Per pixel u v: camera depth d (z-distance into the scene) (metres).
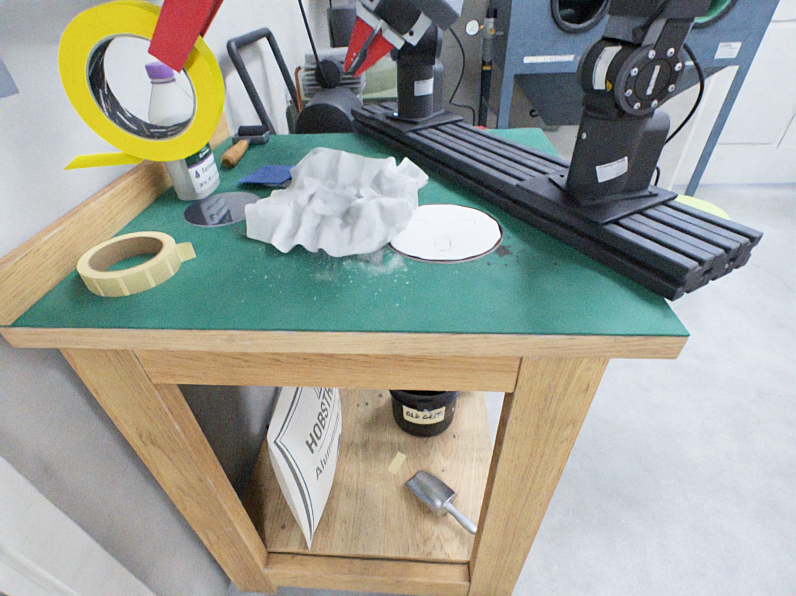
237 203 0.625
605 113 0.432
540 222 0.514
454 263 0.472
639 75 0.389
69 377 0.532
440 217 0.554
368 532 0.921
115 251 0.501
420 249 0.493
